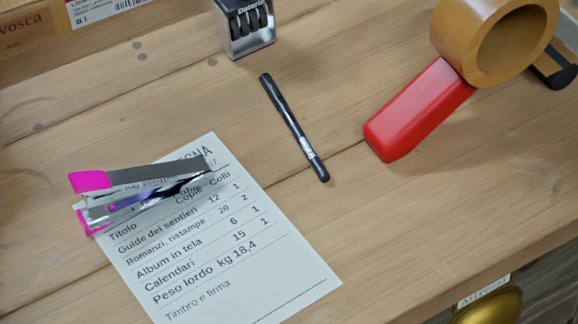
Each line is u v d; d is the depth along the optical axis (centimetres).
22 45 108.8
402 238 93.2
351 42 108.5
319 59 107.2
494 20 89.6
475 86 94.9
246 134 101.4
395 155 97.3
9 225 95.8
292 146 100.2
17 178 99.2
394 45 108.0
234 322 88.6
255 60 107.5
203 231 94.5
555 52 102.1
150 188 95.0
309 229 94.2
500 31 98.2
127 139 101.6
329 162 98.8
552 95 102.9
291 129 100.5
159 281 91.4
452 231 93.4
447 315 99.9
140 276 91.8
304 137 99.5
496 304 101.5
